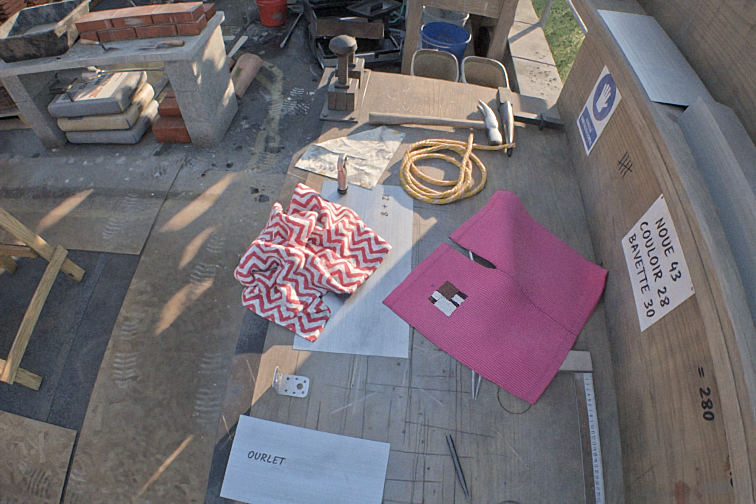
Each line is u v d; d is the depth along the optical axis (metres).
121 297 1.599
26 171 1.875
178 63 1.549
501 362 0.703
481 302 0.752
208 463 1.341
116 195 1.834
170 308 1.591
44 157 1.933
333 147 0.914
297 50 2.553
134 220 1.773
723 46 0.442
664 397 0.570
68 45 1.472
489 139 0.962
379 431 0.644
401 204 0.857
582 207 0.915
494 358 0.707
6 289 1.545
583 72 0.926
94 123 1.843
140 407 1.396
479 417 0.669
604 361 0.738
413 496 0.603
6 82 1.506
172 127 1.948
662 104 0.447
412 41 1.893
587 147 0.904
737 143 0.356
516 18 2.116
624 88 0.462
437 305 0.752
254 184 1.928
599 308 0.791
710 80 0.479
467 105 1.049
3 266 1.597
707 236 0.322
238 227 1.803
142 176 1.903
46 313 1.521
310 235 0.773
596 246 0.848
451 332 0.730
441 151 0.948
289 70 2.426
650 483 0.564
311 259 0.725
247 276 0.693
